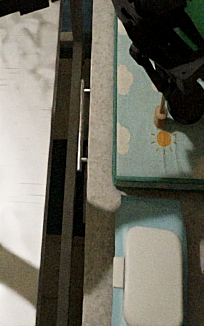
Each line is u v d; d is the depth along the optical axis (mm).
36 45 974
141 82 731
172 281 562
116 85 738
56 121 1769
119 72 746
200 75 504
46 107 911
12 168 871
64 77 1841
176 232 620
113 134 707
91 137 746
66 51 1888
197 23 710
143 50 534
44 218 829
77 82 1654
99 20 834
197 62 498
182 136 685
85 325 636
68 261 1411
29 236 814
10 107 924
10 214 836
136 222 635
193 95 681
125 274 576
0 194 854
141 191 697
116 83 739
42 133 890
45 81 935
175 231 620
